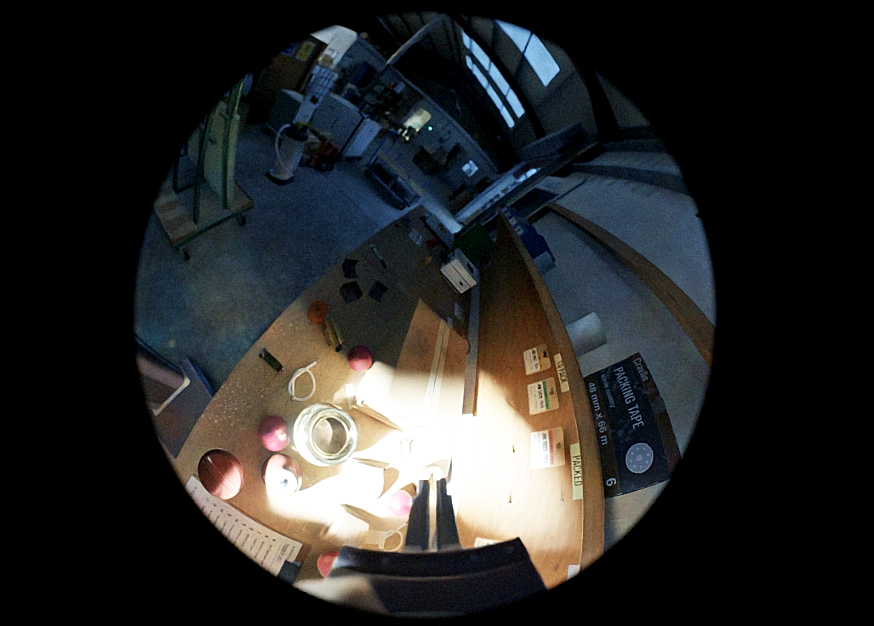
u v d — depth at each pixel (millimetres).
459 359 631
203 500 109
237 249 1034
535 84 2214
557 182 1657
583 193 1113
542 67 1557
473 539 325
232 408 266
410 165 5651
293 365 426
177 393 372
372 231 2422
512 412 581
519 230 877
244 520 150
